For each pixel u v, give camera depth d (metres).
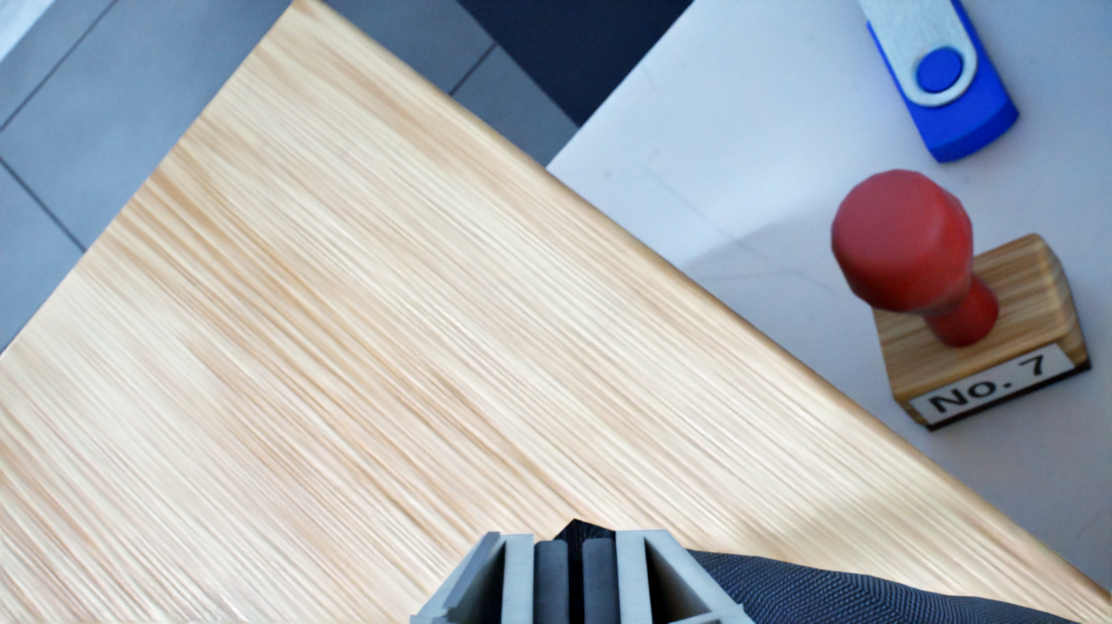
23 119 2.105
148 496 0.522
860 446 0.455
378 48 0.541
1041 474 0.561
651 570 0.175
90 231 2.024
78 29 2.117
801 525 0.454
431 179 0.521
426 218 0.518
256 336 0.525
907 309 0.535
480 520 0.484
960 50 0.599
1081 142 0.588
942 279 0.531
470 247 0.510
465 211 0.514
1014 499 0.562
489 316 0.501
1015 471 0.564
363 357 0.511
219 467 0.516
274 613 0.497
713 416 0.470
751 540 0.457
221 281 0.535
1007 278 0.561
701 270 0.620
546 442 0.484
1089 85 0.593
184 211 0.547
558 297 0.496
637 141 0.643
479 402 0.495
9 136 2.105
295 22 0.554
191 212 0.546
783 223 0.615
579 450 0.480
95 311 0.547
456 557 0.483
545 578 0.171
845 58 0.625
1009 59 0.605
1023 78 0.601
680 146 0.637
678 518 0.465
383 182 0.526
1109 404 0.560
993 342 0.557
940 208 0.529
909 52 0.605
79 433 0.536
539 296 0.498
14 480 0.539
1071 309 0.562
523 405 0.490
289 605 0.496
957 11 0.605
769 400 0.467
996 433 0.570
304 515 0.503
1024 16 0.608
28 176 2.078
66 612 0.520
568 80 1.561
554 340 0.492
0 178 2.091
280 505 0.506
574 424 0.483
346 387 0.510
